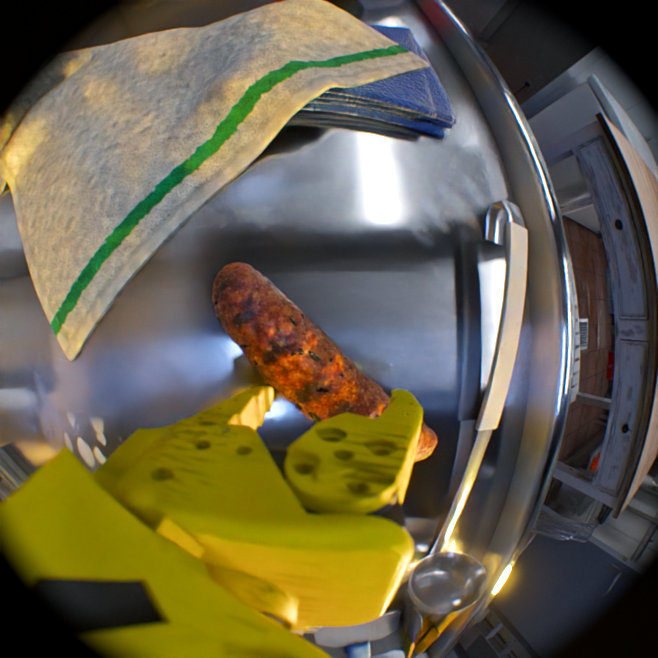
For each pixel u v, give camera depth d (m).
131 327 0.137
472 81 0.163
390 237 0.159
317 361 0.124
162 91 0.121
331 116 0.149
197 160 0.134
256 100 0.117
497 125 0.162
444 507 0.176
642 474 0.353
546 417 0.160
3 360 0.108
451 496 0.176
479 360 0.173
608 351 1.468
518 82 0.841
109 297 0.129
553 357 0.157
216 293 0.124
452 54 0.165
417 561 0.177
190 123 0.126
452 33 0.142
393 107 0.143
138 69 0.105
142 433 0.057
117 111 0.115
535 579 0.745
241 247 0.146
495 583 0.163
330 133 0.150
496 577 0.164
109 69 0.093
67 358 0.127
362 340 0.159
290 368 0.122
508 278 0.146
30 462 0.114
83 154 0.113
